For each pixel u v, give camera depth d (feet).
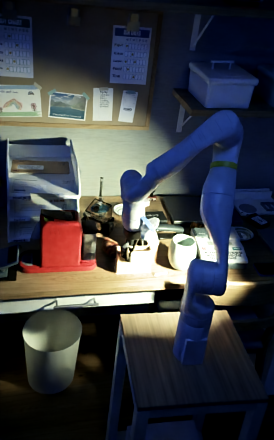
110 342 7.806
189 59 6.280
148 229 4.910
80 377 7.170
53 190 5.662
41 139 6.426
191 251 5.434
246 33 6.268
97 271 5.470
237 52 6.373
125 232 5.050
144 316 5.030
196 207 6.875
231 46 6.313
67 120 6.321
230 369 4.563
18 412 6.607
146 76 6.231
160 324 4.956
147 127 6.592
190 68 6.161
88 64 6.000
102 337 7.879
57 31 5.732
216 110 5.798
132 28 5.870
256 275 5.746
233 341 4.874
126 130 6.614
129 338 4.743
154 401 4.166
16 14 5.529
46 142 6.463
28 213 5.720
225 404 4.278
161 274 5.537
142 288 5.365
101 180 6.411
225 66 6.160
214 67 6.058
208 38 6.193
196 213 6.725
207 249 5.787
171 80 6.375
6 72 5.854
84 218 6.216
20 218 5.631
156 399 4.185
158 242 5.602
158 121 6.644
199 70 5.885
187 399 4.223
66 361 6.595
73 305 5.260
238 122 4.249
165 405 4.148
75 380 7.117
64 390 6.956
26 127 6.298
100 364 7.408
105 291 5.272
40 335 7.147
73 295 5.332
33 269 5.292
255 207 7.111
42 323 7.069
